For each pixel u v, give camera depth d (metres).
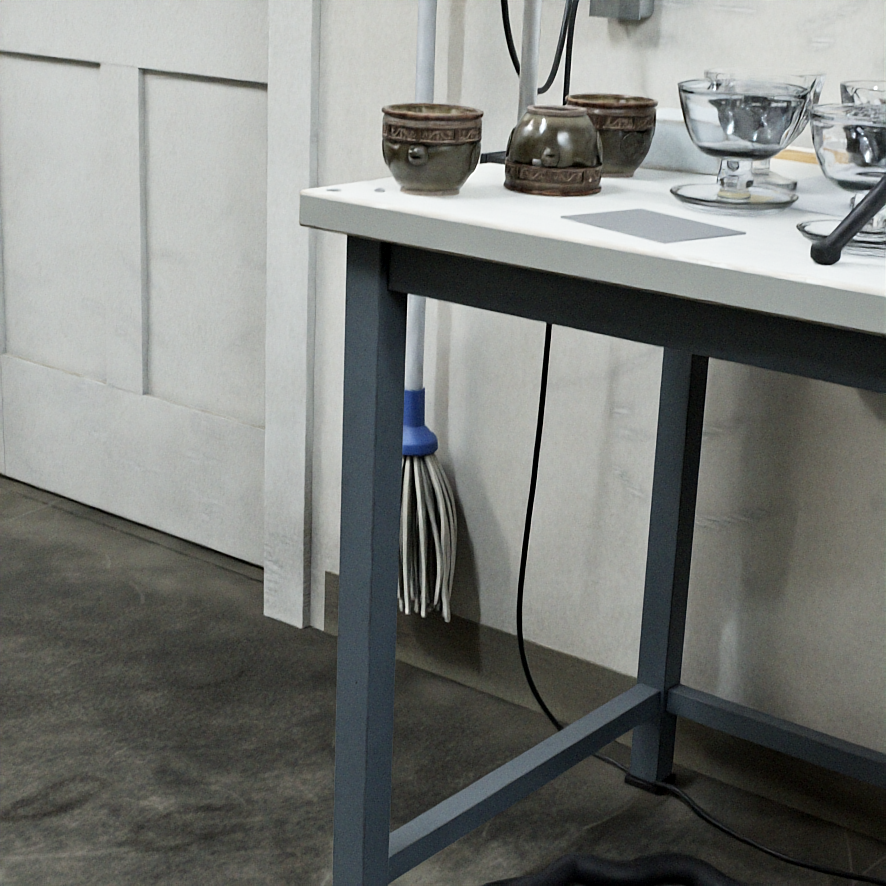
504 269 1.382
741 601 2.062
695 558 2.090
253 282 2.639
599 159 1.485
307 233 2.355
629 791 2.099
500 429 2.238
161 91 2.676
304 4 2.270
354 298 1.478
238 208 2.625
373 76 2.245
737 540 2.047
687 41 1.946
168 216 2.727
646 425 2.093
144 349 2.820
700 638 2.110
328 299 2.381
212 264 2.687
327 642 2.490
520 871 1.913
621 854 1.956
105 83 2.733
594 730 1.947
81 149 2.824
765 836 2.008
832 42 1.838
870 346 1.196
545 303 1.364
